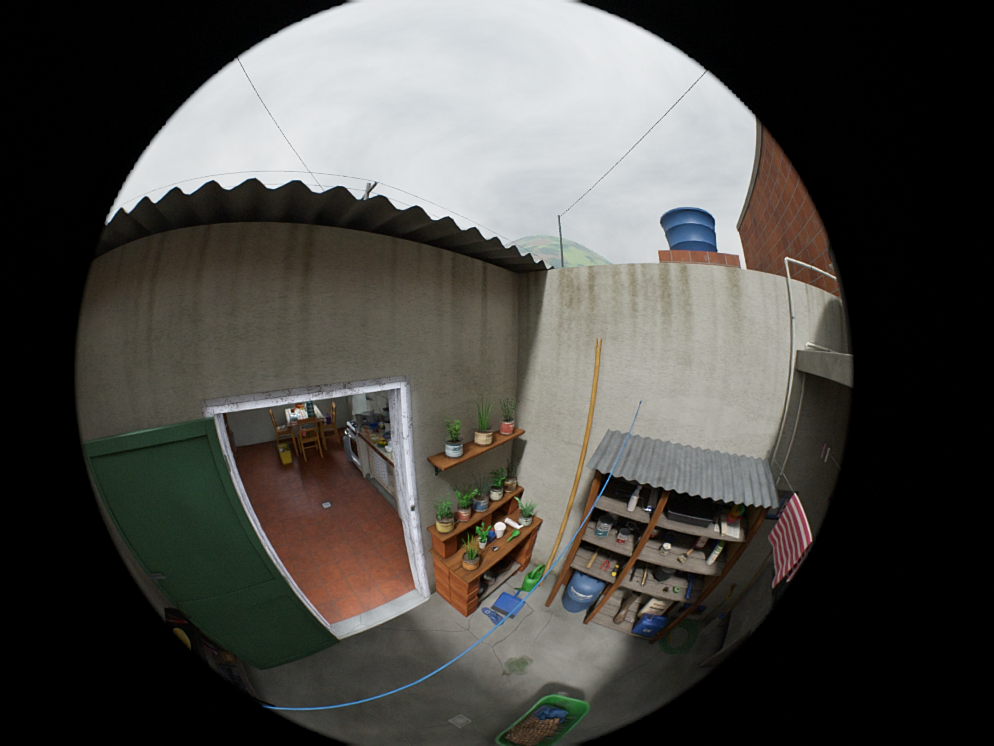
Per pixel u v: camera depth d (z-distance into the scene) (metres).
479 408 1.643
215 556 0.450
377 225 1.027
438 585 1.581
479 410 1.733
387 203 0.813
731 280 0.724
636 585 0.912
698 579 0.660
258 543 0.673
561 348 1.693
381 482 3.260
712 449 0.901
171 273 0.384
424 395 1.388
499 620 1.317
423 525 1.486
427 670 0.782
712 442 0.905
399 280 1.184
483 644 1.071
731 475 0.651
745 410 0.727
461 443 1.441
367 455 3.471
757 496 0.421
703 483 0.736
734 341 0.777
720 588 0.491
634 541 1.072
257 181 0.429
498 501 1.818
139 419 0.300
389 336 1.192
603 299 1.413
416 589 1.678
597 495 1.215
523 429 2.007
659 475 0.927
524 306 1.884
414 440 1.372
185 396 0.516
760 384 0.637
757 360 0.651
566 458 1.722
